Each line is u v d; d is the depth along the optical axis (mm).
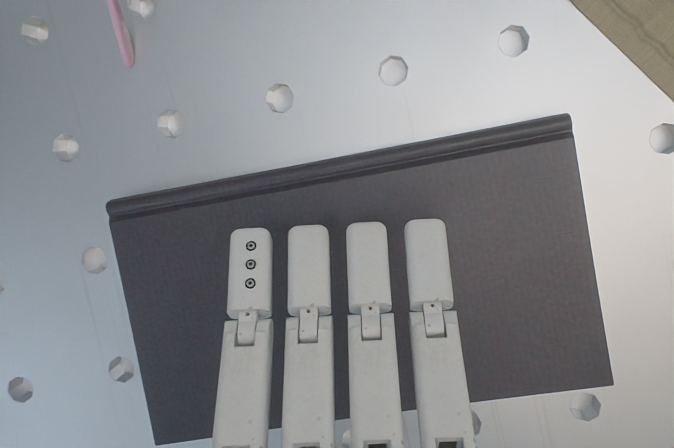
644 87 276
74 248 314
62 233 314
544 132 268
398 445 186
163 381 298
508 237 273
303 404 195
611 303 287
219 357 294
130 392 319
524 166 269
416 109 288
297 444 189
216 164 302
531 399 295
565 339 274
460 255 276
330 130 294
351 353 204
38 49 306
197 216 288
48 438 326
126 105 304
